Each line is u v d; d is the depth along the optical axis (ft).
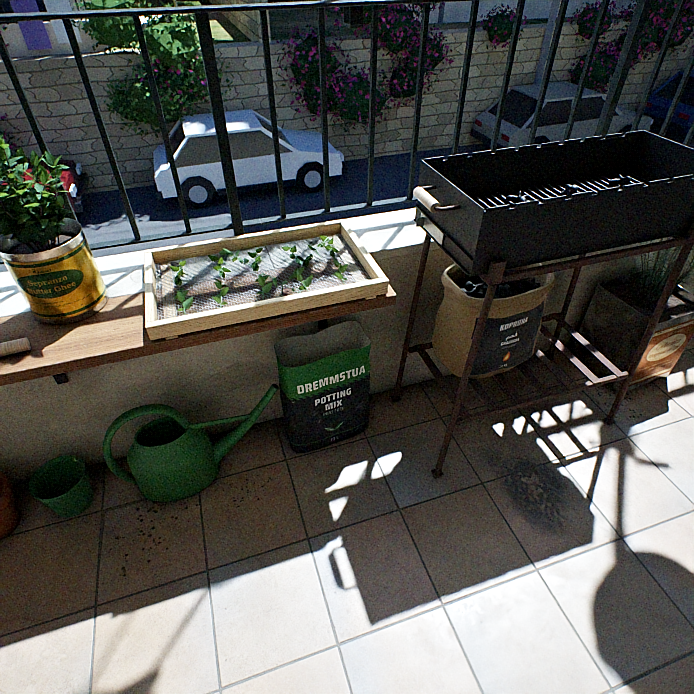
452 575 3.679
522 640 3.339
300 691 3.122
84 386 3.882
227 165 3.488
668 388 5.173
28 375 2.881
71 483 4.242
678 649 3.293
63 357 2.929
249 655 3.280
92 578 3.679
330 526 3.990
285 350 4.107
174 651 3.302
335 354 3.877
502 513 4.072
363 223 4.263
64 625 3.430
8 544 3.890
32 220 2.831
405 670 3.207
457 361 4.079
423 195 3.034
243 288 3.489
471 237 2.909
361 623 3.428
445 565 3.737
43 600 3.560
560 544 3.862
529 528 3.967
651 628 3.392
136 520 4.042
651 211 3.173
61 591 3.608
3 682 3.171
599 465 4.431
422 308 4.550
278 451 4.573
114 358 2.999
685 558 3.770
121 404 4.121
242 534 3.942
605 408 4.961
